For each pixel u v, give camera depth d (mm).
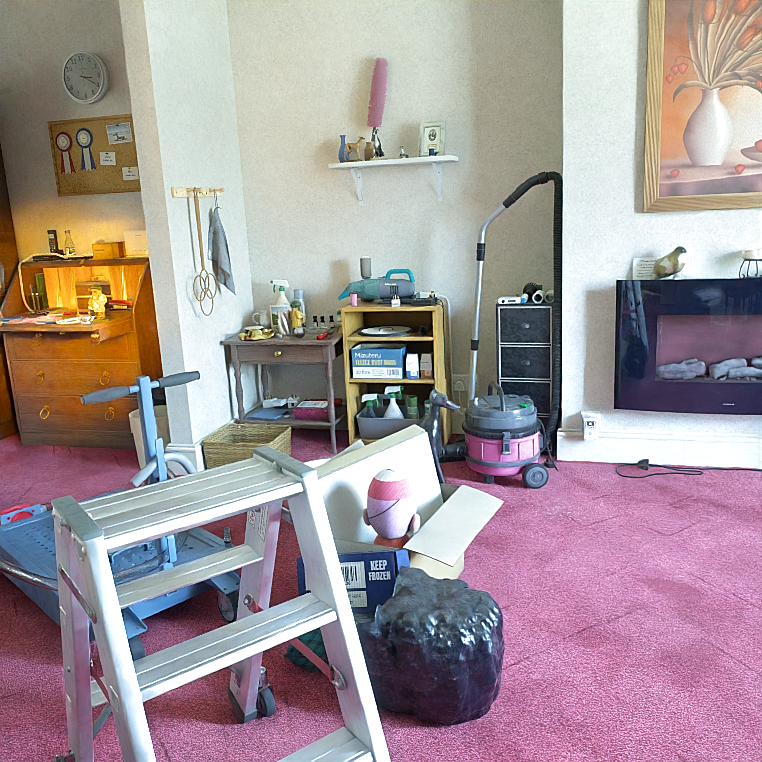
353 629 1366
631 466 3460
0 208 4400
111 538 1184
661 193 3186
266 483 1384
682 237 3220
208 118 3711
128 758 1165
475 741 1764
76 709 1487
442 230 3845
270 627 1317
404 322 3976
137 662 1234
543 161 3636
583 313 3405
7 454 4134
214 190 3682
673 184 3165
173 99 3399
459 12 3583
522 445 3245
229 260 3815
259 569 1613
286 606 1383
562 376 3497
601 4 3099
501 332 3585
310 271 4090
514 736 1773
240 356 3857
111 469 3798
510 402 3314
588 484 3274
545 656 2073
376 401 3860
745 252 3079
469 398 3753
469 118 3683
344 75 3798
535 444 3304
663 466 3374
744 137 3054
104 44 4109
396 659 1801
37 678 2096
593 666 2019
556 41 3499
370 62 3748
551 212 3680
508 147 3665
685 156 3129
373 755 1340
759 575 2440
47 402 4181
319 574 1388
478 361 3953
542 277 3764
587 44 3147
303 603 1390
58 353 4085
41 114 4312
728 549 2625
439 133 3644
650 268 3271
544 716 1835
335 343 3819
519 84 3585
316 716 1879
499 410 3230
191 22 3542
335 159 3910
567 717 1828
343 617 1360
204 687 2017
